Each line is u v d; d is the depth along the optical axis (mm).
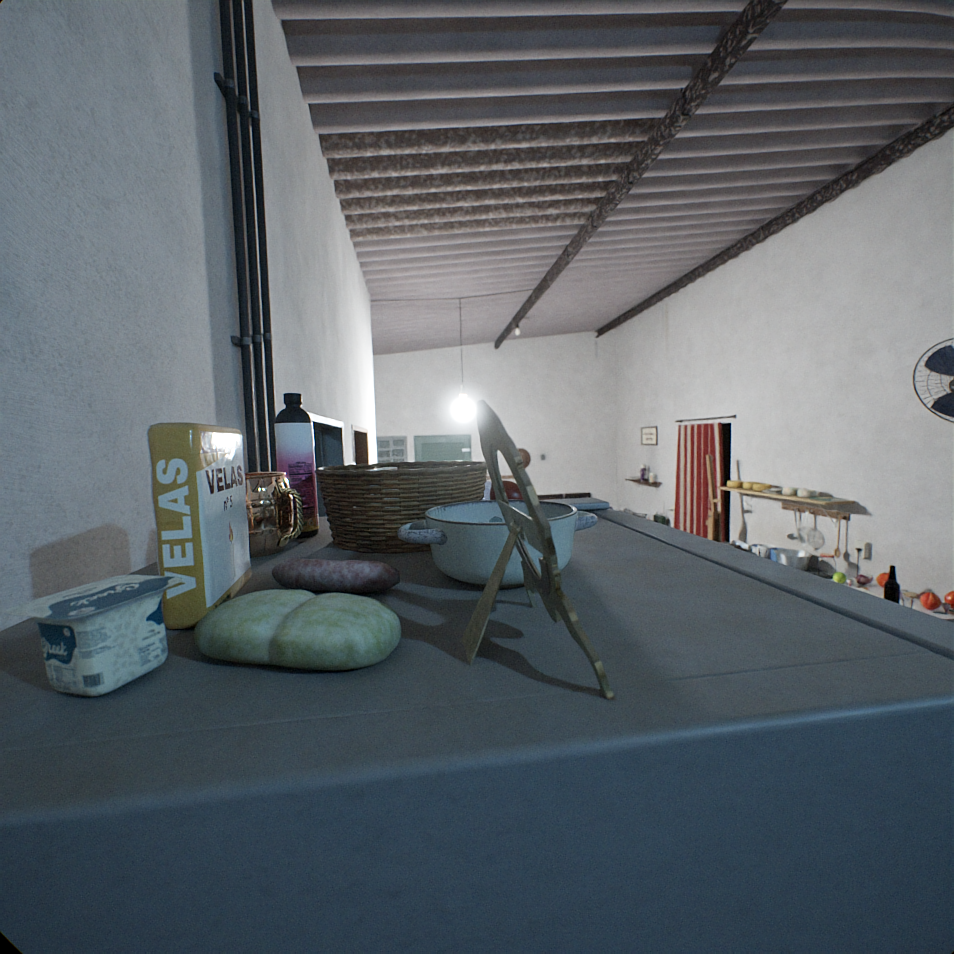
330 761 186
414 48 1618
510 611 349
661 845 201
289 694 238
